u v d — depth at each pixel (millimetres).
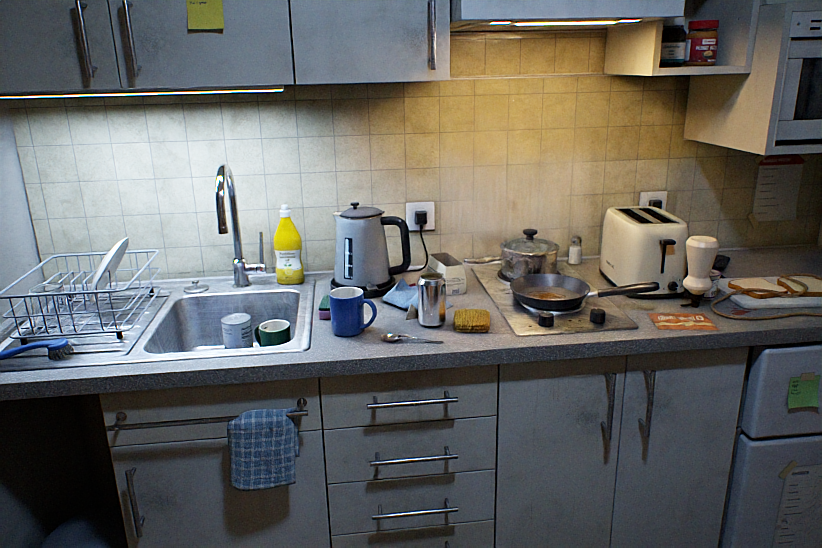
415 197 1873
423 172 1854
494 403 1458
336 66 1451
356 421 1430
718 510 1631
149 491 1423
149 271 1738
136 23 1377
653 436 1537
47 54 1375
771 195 2004
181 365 1337
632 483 1573
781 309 1561
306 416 1412
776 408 1518
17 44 1362
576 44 1794
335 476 1467
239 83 1438
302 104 1757
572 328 1462
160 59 1404
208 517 1461
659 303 1615
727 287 1684
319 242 1881
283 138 1779
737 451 1597
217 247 1850
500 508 1549
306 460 1446
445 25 1452
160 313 1615
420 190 1869
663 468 1570
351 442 1445
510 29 1666
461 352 1373
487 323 1462
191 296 1739
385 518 1466
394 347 1399
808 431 1550
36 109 1683
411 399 1430
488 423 1472
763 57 1540
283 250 1767
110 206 1780
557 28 1667
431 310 1476
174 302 1696
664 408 1517
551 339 1422
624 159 1913
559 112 1847
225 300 1754
